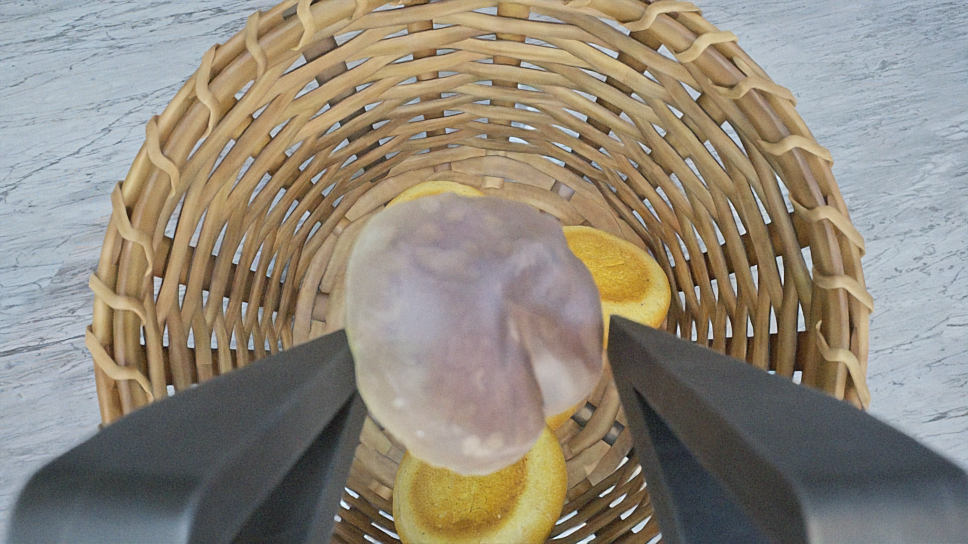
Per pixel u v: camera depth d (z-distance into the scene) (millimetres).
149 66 398
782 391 96
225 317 296
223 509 77
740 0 415
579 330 135
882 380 383
